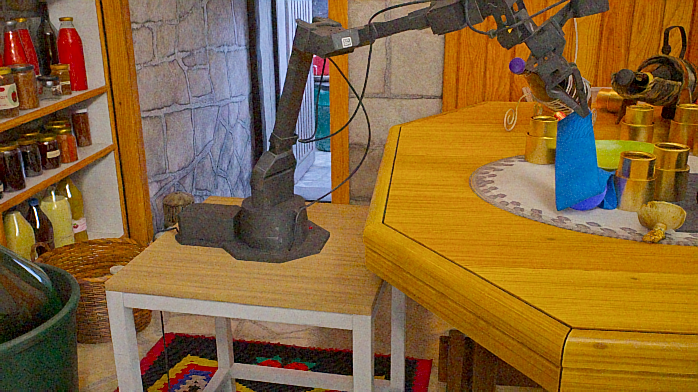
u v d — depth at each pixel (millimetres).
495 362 1307
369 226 1001
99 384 1946
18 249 2130
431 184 1173
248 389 1904
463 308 839
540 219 1010
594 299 779
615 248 913
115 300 1216
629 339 700
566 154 1032
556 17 984
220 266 1268
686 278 827
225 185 3864
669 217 925
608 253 898
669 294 789
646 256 888
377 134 2600
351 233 1413
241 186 4153
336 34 1109
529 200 1088
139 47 2757
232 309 1174
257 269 1254
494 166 1263
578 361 703
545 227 985
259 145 4389
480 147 1394
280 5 4686
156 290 1191
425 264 889
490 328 798
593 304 768
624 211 1039
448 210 1053
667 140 1434
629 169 1024
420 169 1255
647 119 1346
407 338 2165
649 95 1408
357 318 1127
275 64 4683
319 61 6096
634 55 2343
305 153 5543
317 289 1177
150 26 2848
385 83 2533
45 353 1576
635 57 2344
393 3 2438
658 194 1067
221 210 1390
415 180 1194
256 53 4191
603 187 996
